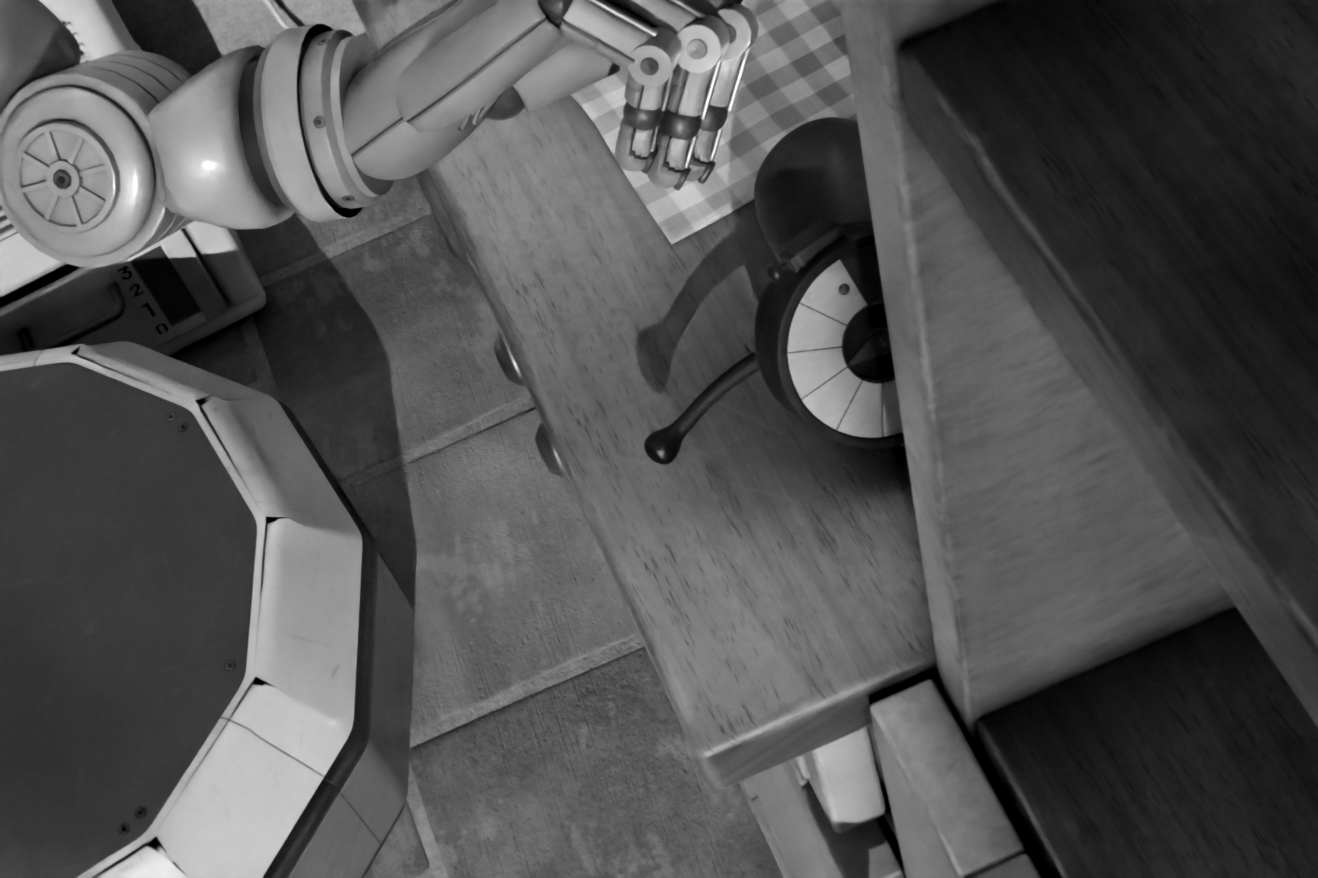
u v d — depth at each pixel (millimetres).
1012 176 346
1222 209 332
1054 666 601
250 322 1933
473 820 1594
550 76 676
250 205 676
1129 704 600
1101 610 582
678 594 659
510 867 1565
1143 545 559
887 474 663
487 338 1848
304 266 1954
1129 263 331
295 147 657
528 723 1628
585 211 756
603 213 753
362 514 1779
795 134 685
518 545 1720
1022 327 455
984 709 609
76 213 681
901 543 648
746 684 636
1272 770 579
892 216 420
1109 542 551
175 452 1547
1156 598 588
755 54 774
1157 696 600
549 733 1618
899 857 1083
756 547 661
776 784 1039
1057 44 359
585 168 767
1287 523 300
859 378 642
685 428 661
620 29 612
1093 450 509
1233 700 593
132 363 1635
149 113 674
